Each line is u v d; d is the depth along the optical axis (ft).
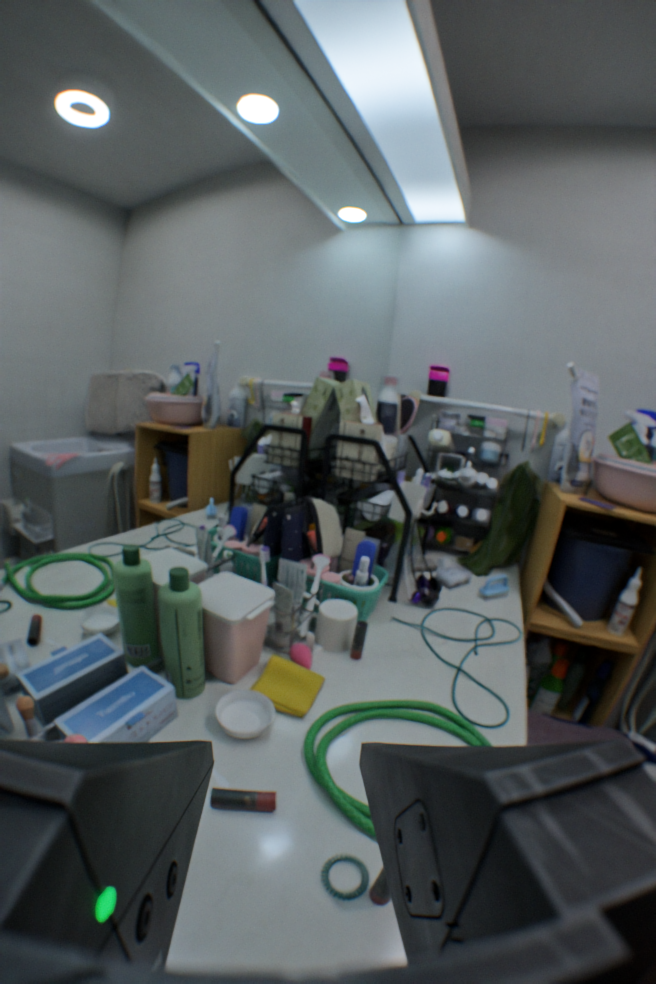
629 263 2.792
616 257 2.842
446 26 1.933
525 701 1.756
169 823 0.193
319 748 1.368
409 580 3.224
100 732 1.129
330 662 2.059
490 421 3.496
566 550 2.940
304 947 0.657
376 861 0.937
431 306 3.871
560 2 1.483
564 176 2.868
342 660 2.087
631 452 2.554
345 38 1.376
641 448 2.519
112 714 1.228
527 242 3.239
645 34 1.482
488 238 3.418
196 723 1.487
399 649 2.230
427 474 3.104
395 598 2.804
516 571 3.562
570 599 2.904
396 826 0.216
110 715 1.221
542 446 3.595
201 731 1.446
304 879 0.864
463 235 3.533
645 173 2.464
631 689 3.070
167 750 0.225
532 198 3.091
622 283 2.876
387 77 1.647
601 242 2.877
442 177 2.716
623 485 2.532
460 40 2.044
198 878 0.819
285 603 2.041
